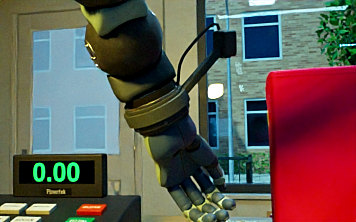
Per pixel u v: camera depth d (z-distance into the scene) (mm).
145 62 338
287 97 511
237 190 2687
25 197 713
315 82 503
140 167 2767
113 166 2822
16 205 656
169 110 343
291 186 505
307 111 503
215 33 371
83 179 694
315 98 502
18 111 2987
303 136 504
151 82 353
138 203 695
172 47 2789
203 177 426
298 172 502
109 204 654
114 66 332
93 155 694
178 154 389
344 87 496
